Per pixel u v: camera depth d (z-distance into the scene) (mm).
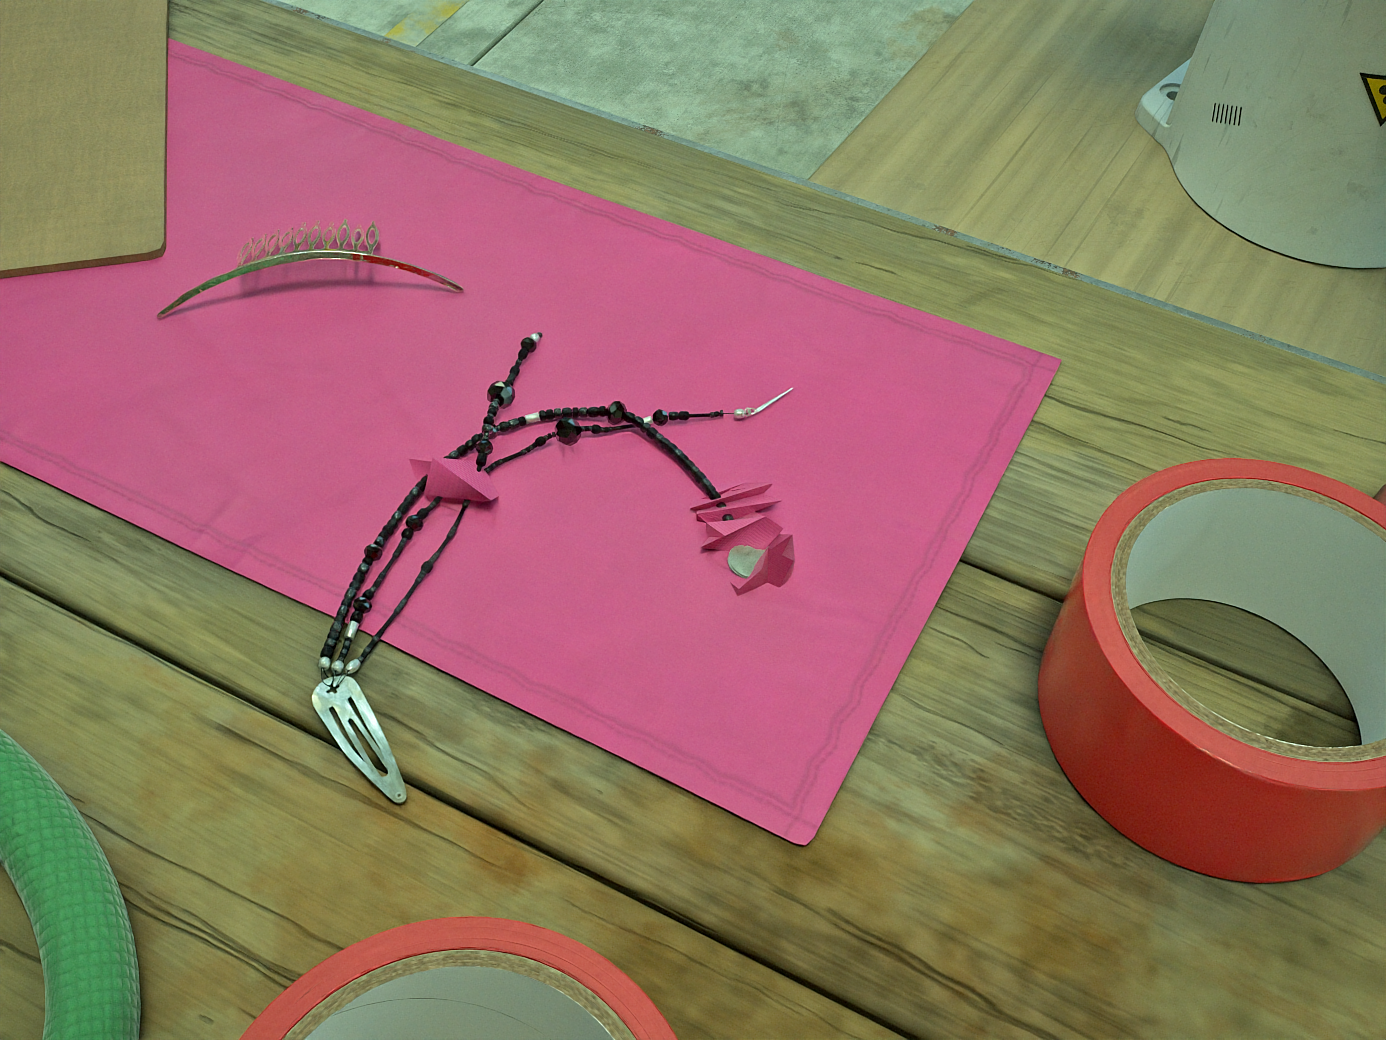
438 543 442
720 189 559
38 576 431
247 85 592
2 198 535
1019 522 456
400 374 488
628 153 573
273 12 629
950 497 461
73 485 453
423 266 524
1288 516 401
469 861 377
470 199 549
